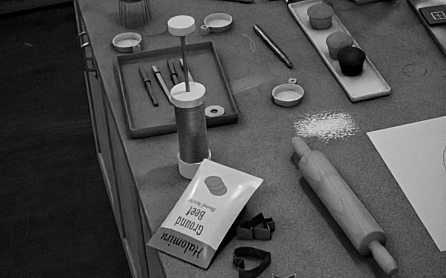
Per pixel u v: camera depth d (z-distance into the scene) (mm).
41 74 4331
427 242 2002
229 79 2480
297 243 2026
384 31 2603
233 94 2431
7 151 3932
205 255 1994
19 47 4512
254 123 2338
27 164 3862
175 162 2248
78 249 3483
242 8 2734
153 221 2104
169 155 2268
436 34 2571
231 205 2031
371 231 1953
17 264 3442
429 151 2217
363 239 1953
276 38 2608
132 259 3167
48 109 4130
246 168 2216
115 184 3140
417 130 2277
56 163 3855
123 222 3218
